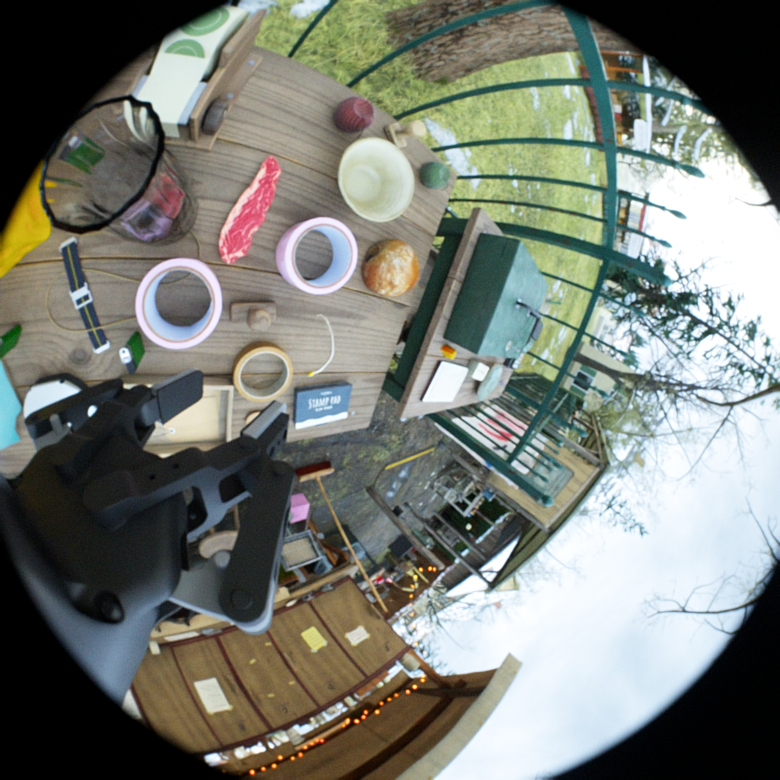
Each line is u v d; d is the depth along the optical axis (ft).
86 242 0.261
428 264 2.848
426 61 1.538
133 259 0.444
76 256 0.248
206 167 0.445
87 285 0.335
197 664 1.443
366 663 2.814
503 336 1.559
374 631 3.587
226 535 3.049
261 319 0.757
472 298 1.391
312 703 1.689
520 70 2.293
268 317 0.781
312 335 1.172
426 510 18.046
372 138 0.606
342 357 1.378
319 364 1.294
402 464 9.627
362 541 12.190
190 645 1.716
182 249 0.567
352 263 0.934
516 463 4.196
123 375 0.577
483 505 21.708
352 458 7.016
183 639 1.720
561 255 10.778
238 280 0.788
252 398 1.022
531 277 1.429
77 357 0.389
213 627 2.185
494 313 1.303
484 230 1.298
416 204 1.109
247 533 0.167
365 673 2.585
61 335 0.302
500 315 1.367
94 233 0.269
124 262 0.420
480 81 2.381
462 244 1.307
